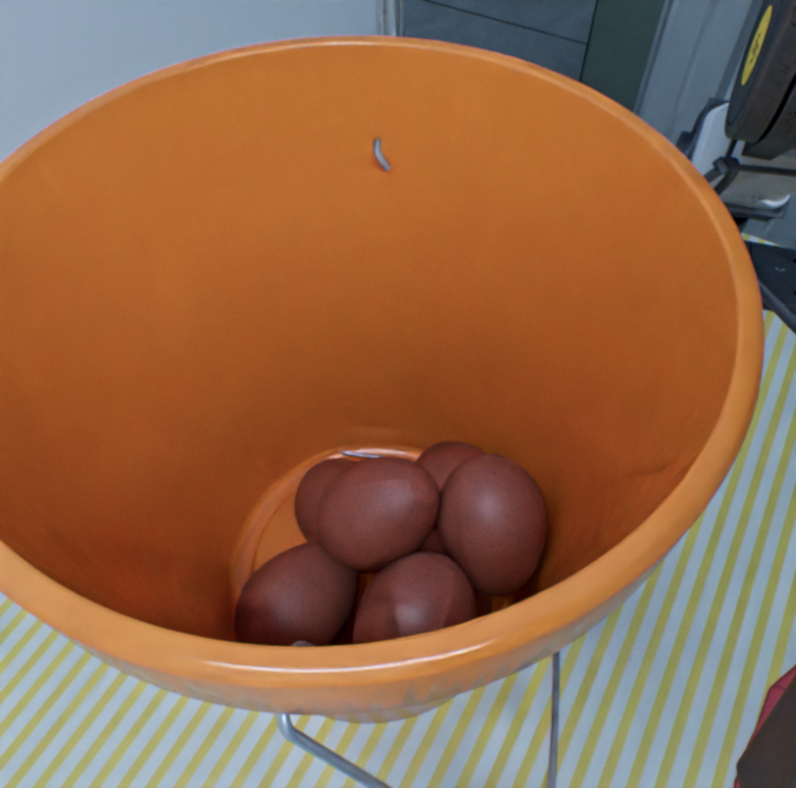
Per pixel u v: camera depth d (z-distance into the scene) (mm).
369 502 336
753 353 189
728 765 377
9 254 243
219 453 407
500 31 2517
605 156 265
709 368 208
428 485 340
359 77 295
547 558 361
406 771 377
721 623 421
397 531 336
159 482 349
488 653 146
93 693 402
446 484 357
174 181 299
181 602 327
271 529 454
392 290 382
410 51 284
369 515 336
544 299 330
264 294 367
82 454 278
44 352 261
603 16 932
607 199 272
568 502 342
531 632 148
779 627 419
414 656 144
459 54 279
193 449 381
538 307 336
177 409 359
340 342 412
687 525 162
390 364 427
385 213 345
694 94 973
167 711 396
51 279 264
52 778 377
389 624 318
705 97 969
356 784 374
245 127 301
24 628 424
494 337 374
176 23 428
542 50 2440
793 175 282
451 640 146
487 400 410
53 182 256
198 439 383
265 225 339
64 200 262
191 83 279
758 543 450
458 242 345
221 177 312
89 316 287
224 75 283
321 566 361
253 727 391
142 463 332
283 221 341
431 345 406
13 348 243
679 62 952
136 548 301
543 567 365
